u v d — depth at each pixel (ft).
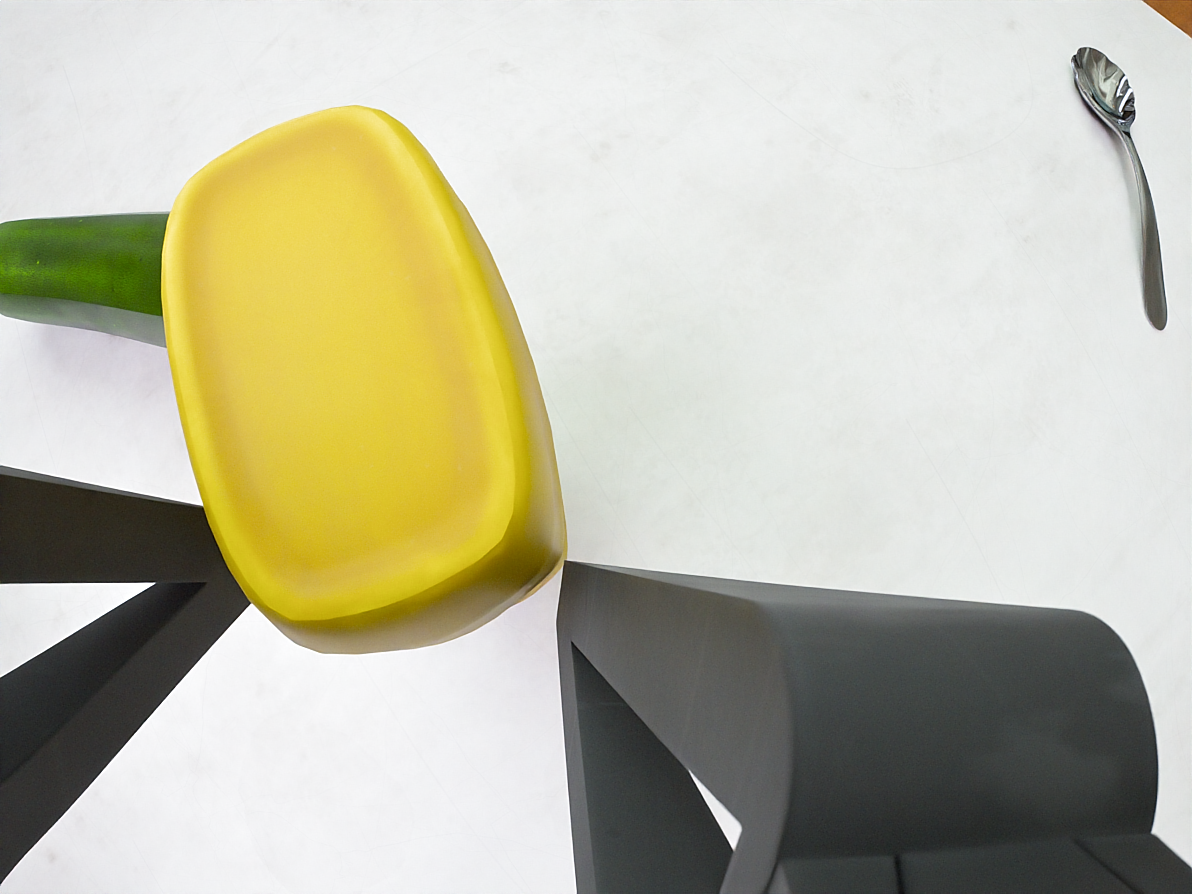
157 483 0.691
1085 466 0.730
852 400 0.733
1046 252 0.781
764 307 0.749
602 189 0.769
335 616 0.217
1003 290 0.767
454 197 0.260
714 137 0.788
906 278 0.763
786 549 0.701
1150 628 0.695
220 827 0.625
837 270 0.761
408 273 0.243
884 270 0.764
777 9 0.836
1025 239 0.783
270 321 0.237
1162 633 0.694
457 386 0.235
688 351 0.736
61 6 0.820
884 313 0.753
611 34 0.815
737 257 0.759
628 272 0.751
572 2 0.825
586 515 0.701
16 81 0.792
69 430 0.698
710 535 0.702
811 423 0.726
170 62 0.799
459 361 0.235
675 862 0.178
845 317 0.750
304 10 0.817
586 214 0.763
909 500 0.715
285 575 0.220
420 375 0.235
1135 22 0.883
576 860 0.201
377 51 0.802
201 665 0.658
